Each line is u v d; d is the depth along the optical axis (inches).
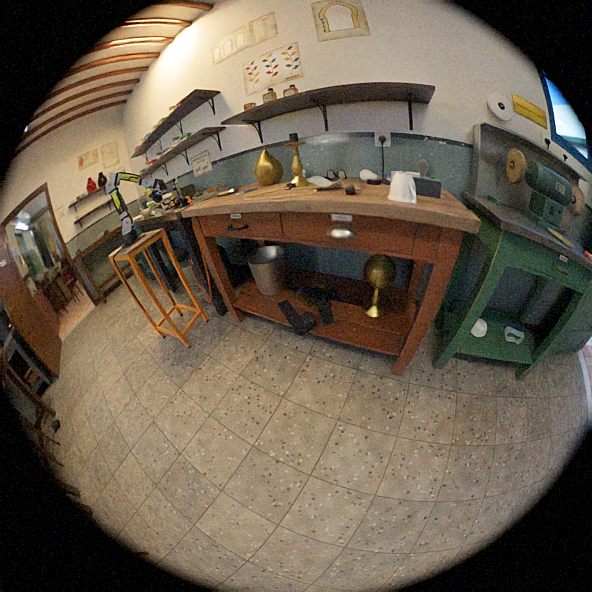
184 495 15.57
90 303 74.11
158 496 13.21
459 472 14.62
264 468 22.80
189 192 52.41
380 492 16.91
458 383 29.36
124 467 15.53
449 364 33.59
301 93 22.20
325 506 16.38
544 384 16.99
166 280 66.54
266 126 36.55
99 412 24.96
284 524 13.59
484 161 20.13
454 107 17.56
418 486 15.74
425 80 16.61
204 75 28.88
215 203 29.96
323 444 26.12
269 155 35.06
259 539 10.42
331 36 15.73
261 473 21.98
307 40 17.77
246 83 29.34
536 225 13.20
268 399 34.36
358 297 45.33
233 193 37.20
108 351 44.24
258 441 27.17
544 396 14.77
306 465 23.13
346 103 26.94
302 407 32.51
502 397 22.18
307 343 45.16
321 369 39.04
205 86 31.74
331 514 14.94
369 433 26.50
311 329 38.82
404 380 33.62
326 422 29.54
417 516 10.65
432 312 22.86
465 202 28.07
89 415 22.59
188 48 20.27
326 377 37.34
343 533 11.31
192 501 14.93
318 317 41.72
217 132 41.45
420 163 25.43
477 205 20.67
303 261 58.10
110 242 75.02
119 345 46.88
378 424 27.53
